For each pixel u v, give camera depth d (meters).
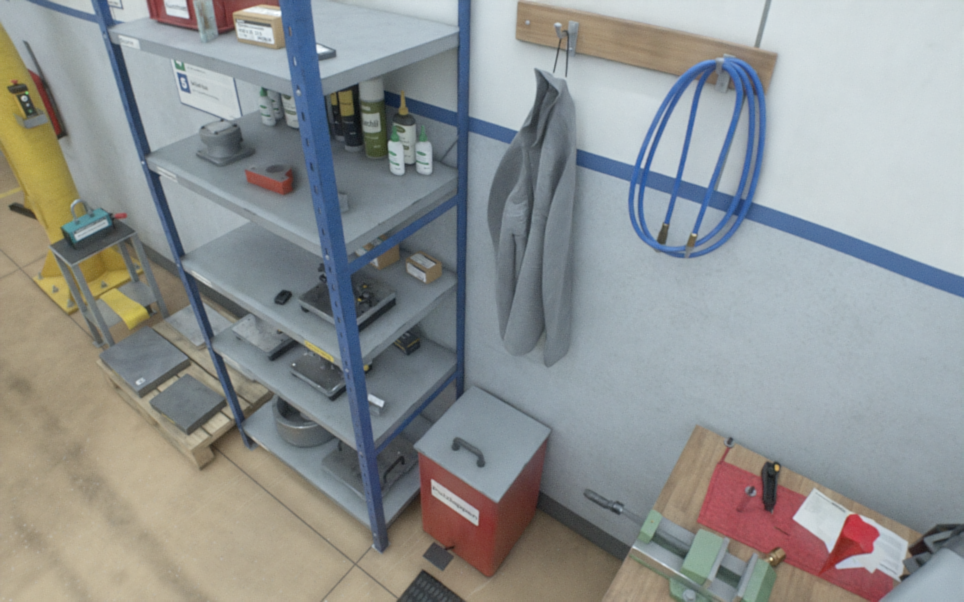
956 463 1.138
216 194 1.418
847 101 0.940
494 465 1.759
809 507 1.255
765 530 1.215
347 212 1.362
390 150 1.482
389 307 1.634
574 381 1.730
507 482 1.715
